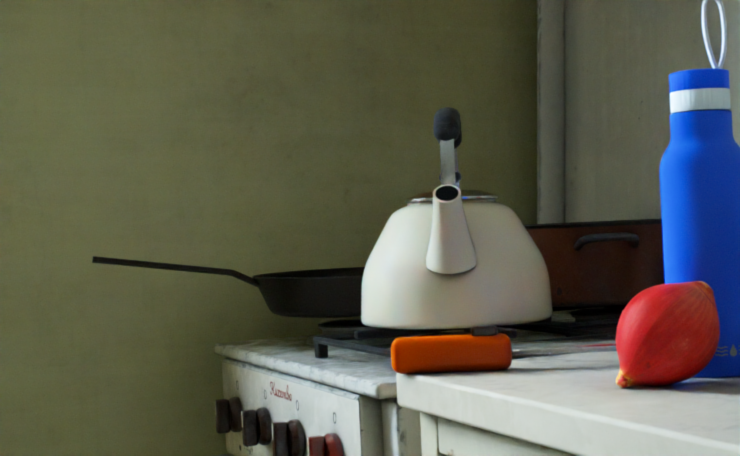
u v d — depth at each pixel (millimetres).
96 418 1494
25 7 1468
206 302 1556
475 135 1728
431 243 1140
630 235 1300
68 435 1479
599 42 1637
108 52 1509
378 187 1662
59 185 1481
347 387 1103
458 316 1136
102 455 1496
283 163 1604
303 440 1205
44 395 1468
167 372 1533
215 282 1562
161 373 1529
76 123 1491
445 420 966
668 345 821
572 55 1697
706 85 886
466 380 928
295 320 1607
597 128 1639
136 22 1525
